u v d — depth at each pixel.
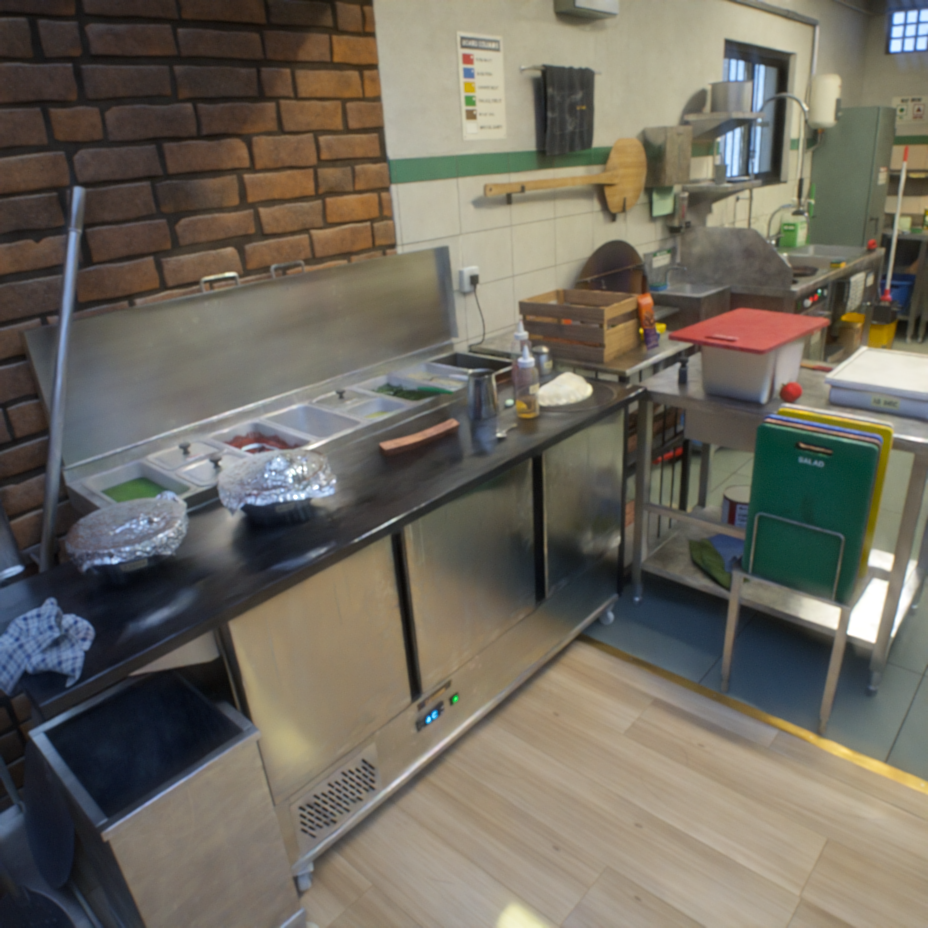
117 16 1.645
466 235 2.702
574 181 2.998
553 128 2.830
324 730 1.587
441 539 1.741
